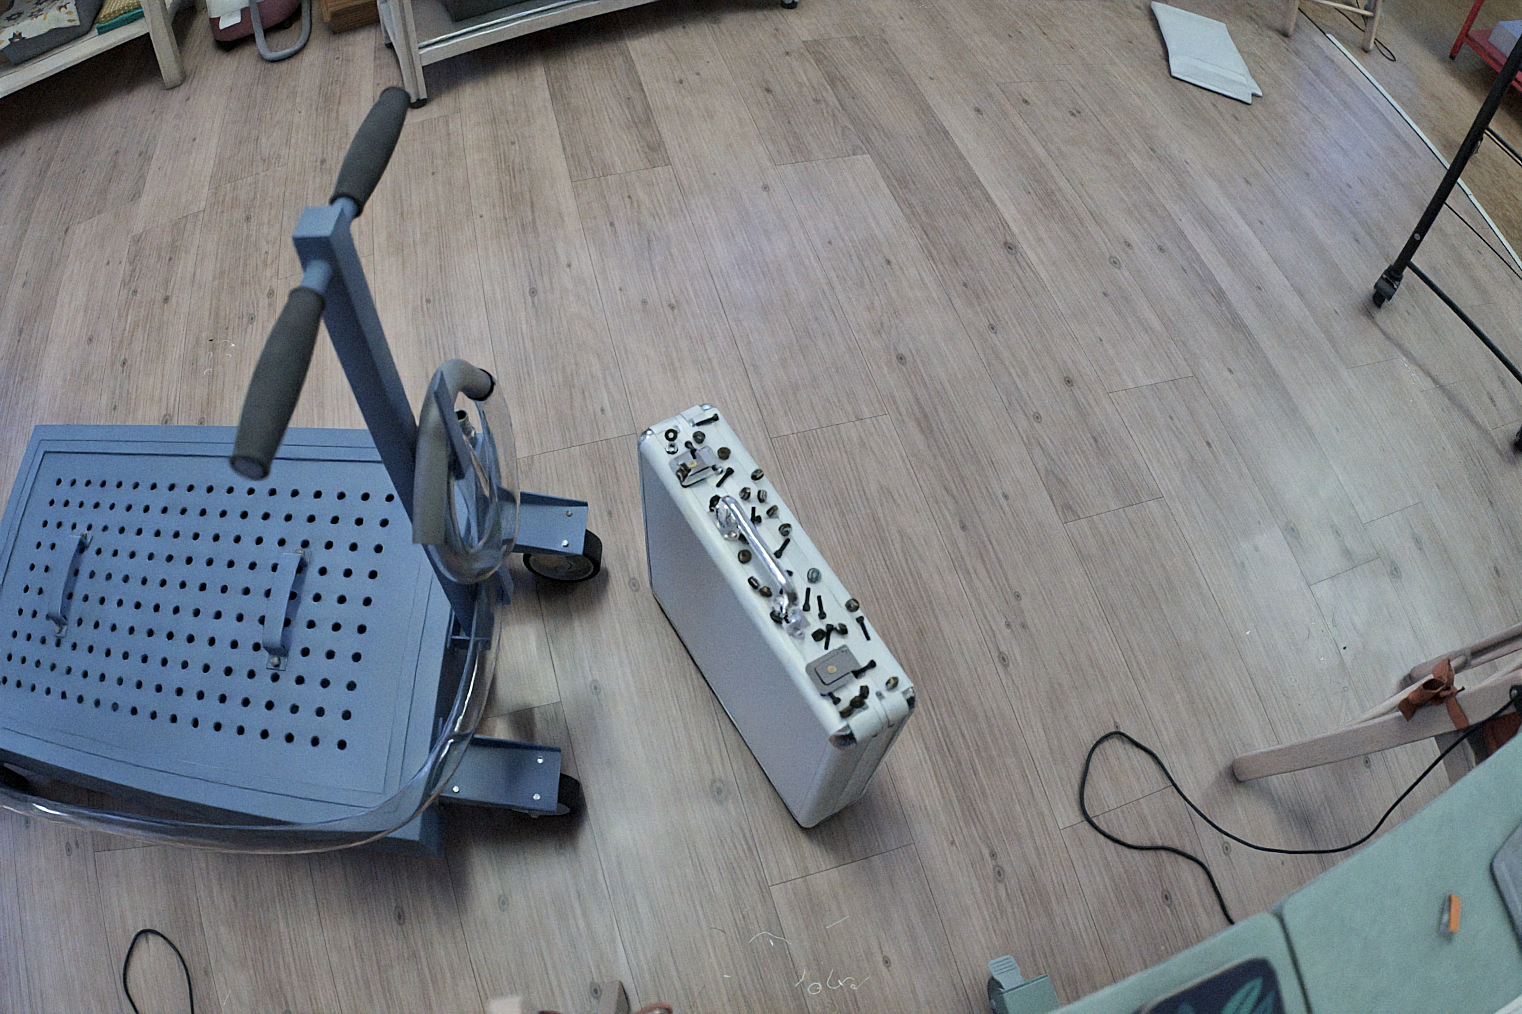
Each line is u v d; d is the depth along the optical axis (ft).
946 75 6.657
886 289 5.490
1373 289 5.985
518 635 4.308
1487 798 1.635
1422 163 7.083
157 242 5.451
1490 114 4.286
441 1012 3.441
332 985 3.431
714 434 3.431
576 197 5.726
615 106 6.209
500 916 3.679
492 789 3.560
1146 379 5.312
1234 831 4.025
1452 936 1.475
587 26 6.729
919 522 4.739
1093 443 5.054
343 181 2.050
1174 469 5.012
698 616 3.800
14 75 5.565
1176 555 4.744
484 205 5.659
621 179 5.828
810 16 6.950
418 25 5.907
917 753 4.160
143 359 4.955
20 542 3.654
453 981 3.516
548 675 4.225
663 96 6.290
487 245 5.487
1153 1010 1.354
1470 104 8.114
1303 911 1.526
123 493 3.843
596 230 5.588
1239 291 5.773
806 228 5.698
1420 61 8.396
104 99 6.393
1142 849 3.977
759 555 3.027
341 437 4.050
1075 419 5.125
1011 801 4.071
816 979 3.647
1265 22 7.964
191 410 4.793
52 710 3.279
